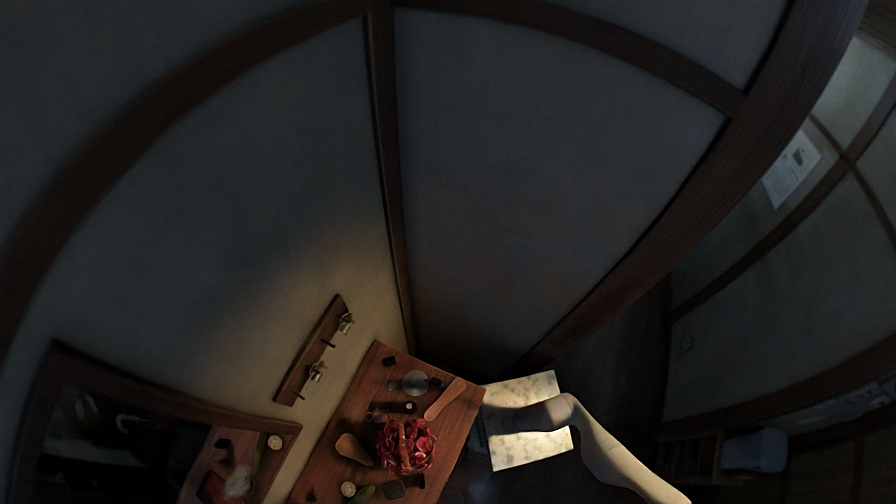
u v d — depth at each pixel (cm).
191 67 15.5
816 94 15.1
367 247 65.7
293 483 65.7
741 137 26.5
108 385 14.4
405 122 52.6
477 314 103.8
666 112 31.5
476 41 35.8
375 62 38.4
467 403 85.5
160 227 19.5
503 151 49.4
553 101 38.6
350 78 37.0
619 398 167.3
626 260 54.1
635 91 31.7
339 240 53.1
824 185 68.1
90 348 13.5
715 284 151.2
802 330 71.3
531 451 90.8
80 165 9.8
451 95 44.6
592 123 38.4
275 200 33.9
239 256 31.0
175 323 23.7
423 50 39.7
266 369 43.0
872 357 29.2
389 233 73.3
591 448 54.0
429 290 104.3
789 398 64.9
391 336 114.8
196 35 14.9
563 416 68.8
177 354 24.5
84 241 12.2
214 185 24.2
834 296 56.6
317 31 25.9
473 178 57.1
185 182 20.7
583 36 28.6
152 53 12.2
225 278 29.8
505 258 72.7
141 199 16.7
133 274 17.6
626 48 27.2
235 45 18.2
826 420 56.0
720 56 21.8
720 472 86.2
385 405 83.6
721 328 132.8
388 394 85.5
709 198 35.7
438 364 176.6
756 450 70.5
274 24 20.6
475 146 51.0
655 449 146.8
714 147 30.1
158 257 20.1
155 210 18.5
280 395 46.9
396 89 47.3
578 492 135.2
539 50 33.5
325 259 50.8
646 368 178.4
